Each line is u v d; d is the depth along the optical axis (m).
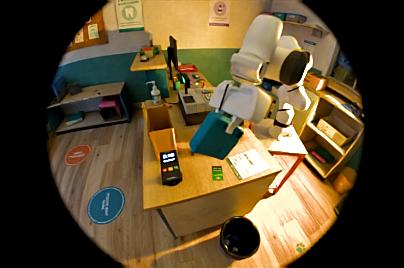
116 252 0.930
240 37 2.351
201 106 0.964
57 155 1.634
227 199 0.778
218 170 0.741
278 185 1.306
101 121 2.106
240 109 0.313
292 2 1.705
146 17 1.784
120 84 2.117
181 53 2.251
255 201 0.991
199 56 2.367
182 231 0.951
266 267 0.897
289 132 1.051
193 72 1.997
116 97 2.131
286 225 1.156
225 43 2.350
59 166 1.503
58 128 1.930
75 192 1.285
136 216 1.189
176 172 0.600
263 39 0.304
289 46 0.475
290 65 0.341
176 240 1.064
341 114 1.480
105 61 1.960
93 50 1.806
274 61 0.364
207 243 1.056
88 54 1.811
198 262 0.945
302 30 1.740
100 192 1.329
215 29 2.160
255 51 0.311
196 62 2.417
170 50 1.533
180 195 0.631
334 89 1.346
